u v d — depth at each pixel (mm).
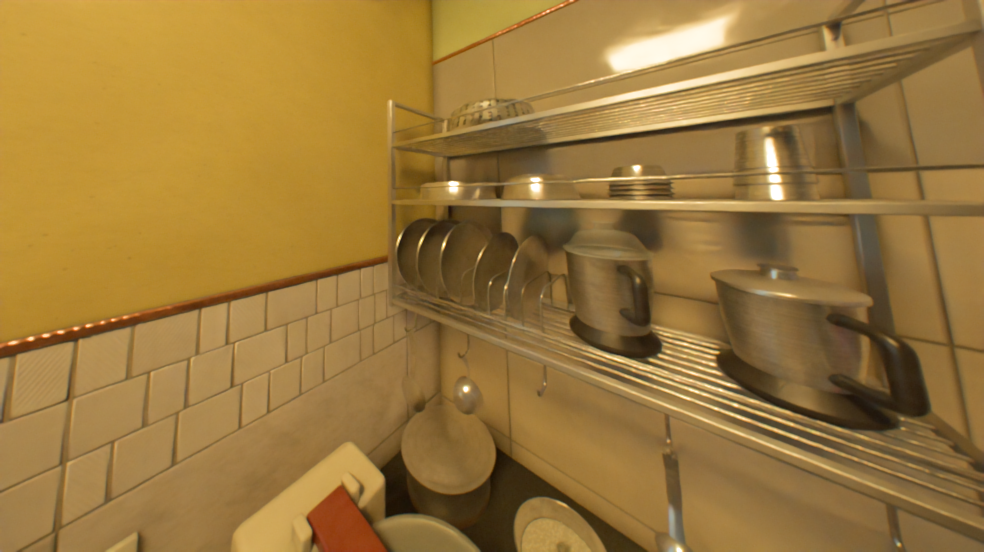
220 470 437
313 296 572
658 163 530
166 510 389
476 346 777
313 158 603
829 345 293
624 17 582
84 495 338
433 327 848
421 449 621
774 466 416
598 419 571
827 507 384
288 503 405
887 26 375
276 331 514
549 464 630
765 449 269
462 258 647
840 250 389
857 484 235
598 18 615
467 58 859
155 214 409
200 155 455
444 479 557
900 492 224
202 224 450
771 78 315
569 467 602
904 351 243
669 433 320
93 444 345
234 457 451
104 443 352
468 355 794
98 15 381
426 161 897
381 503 430
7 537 298
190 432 414
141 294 392
